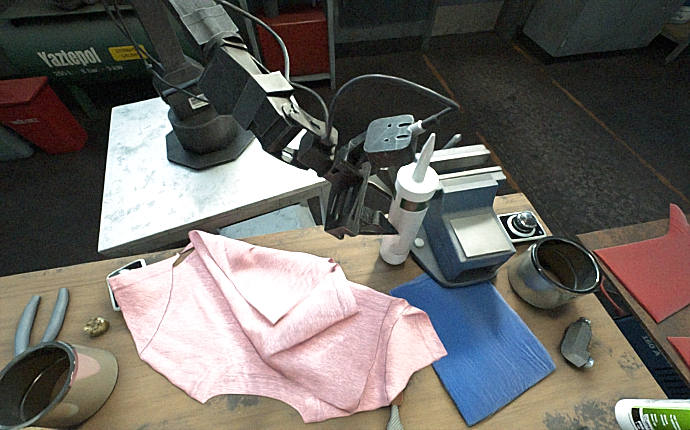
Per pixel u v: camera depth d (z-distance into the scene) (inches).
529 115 83.14
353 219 12.68
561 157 73.11
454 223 16.69
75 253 58.43
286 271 18.29
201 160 24.42
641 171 70.09
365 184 13.65
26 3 66.45
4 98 62.12
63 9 64.24
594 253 21.21
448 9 103.21
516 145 75.84
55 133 70.27
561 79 93.89
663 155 73.21
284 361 15.17
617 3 83.84
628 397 14.81
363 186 13.52
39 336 16.79
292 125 10.88
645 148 74.75
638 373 15.43
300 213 53.24
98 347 16.42
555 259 18.18
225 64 10.85
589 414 14.41
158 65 19.89
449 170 19.07
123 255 21.16
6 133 69.29
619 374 15.41
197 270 18.99
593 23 87.68
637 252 21.00
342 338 16.32
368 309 17.14
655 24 92.01
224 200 22.34
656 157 72.82
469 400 14.47
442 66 99.25
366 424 14.26
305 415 14.44
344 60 102.19
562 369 15.57
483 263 16.28
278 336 15.86
